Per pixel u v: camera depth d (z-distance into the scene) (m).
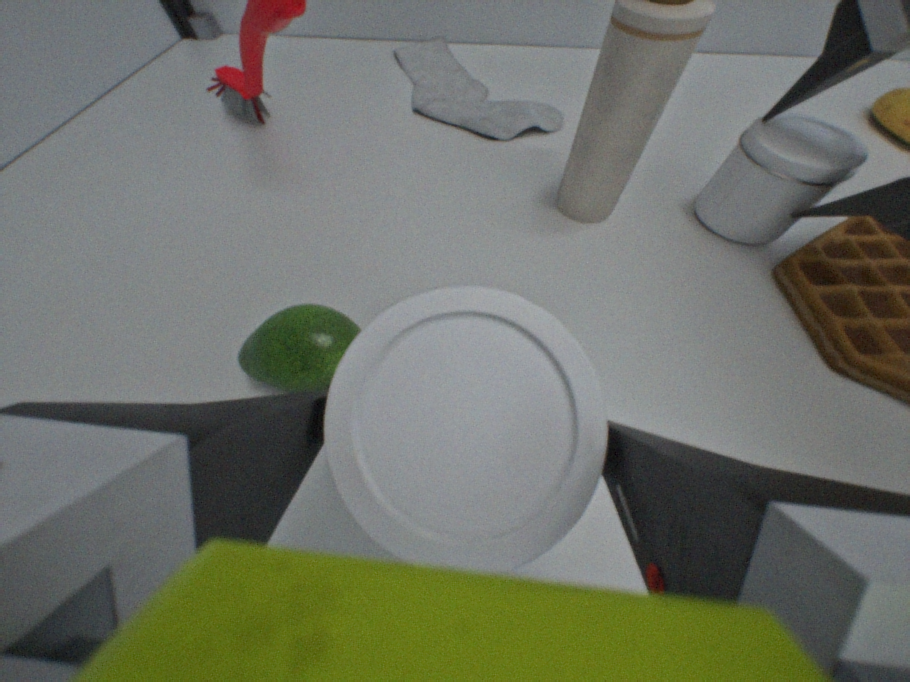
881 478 0.190
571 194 0.287
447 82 0.418
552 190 0.327
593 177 0.263
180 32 0.529
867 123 0.379
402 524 0.082
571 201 0.291
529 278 0.270
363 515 0.082
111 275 0.279
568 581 0.168
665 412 0.212
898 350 0.212
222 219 0.313
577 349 0.088
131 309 0.261
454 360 0.090
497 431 0.087
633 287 0.264
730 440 0.202
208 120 0.406
